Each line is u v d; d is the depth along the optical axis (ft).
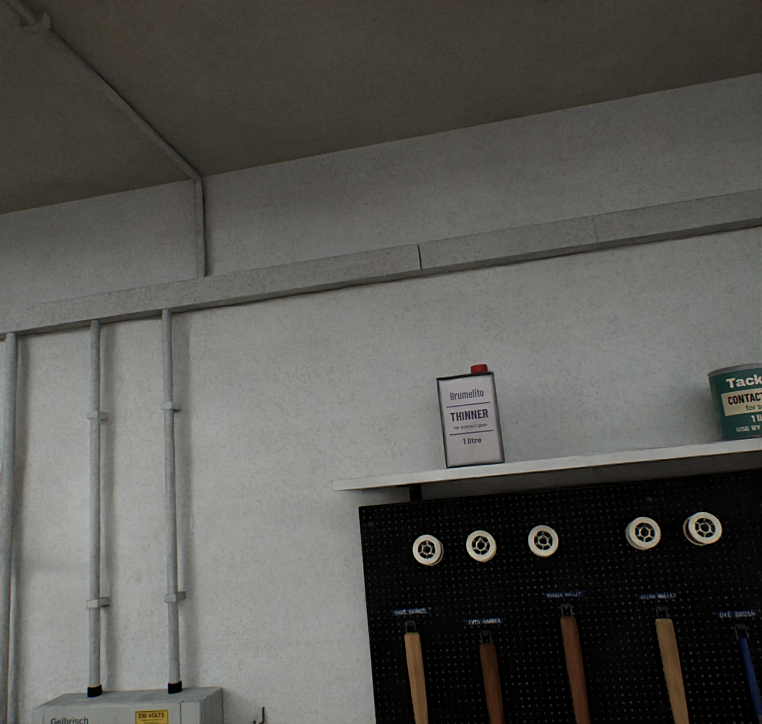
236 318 4.945
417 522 4.306
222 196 5.171
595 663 3.947
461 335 4.590
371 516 4.371
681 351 4.289
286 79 4.137
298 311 4.860
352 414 4.631
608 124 4.680
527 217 4.662
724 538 3.944
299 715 4.310
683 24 3.971
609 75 4.412
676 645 3.834
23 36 3.565
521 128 4.800
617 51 4.168
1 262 5.455
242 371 4.853
